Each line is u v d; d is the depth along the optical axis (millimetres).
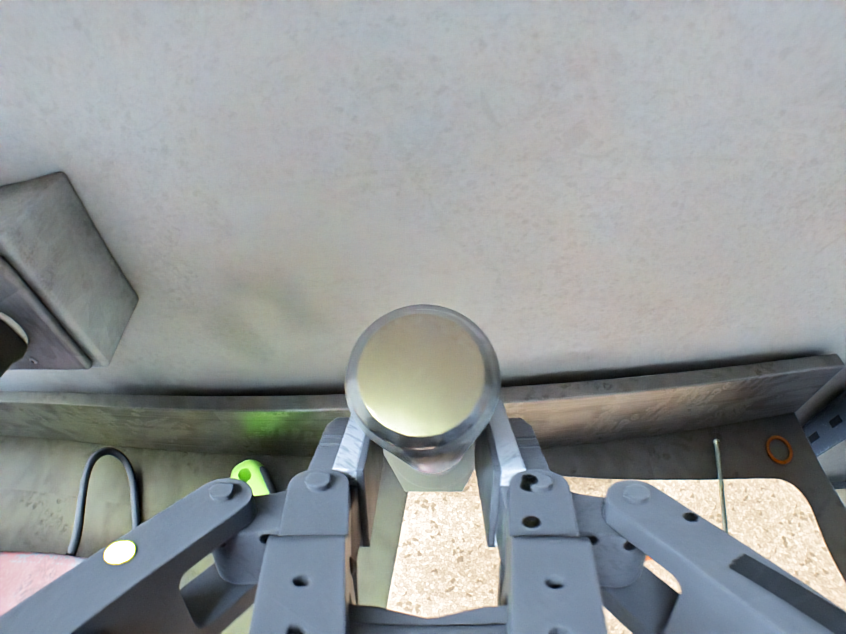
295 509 76
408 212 213
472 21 145
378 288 251
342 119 176
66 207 183
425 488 181
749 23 135
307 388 329
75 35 135
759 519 288
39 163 176
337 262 236
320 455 103
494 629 52
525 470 89
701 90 158
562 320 273
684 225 215
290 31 146
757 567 54
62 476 359
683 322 275
